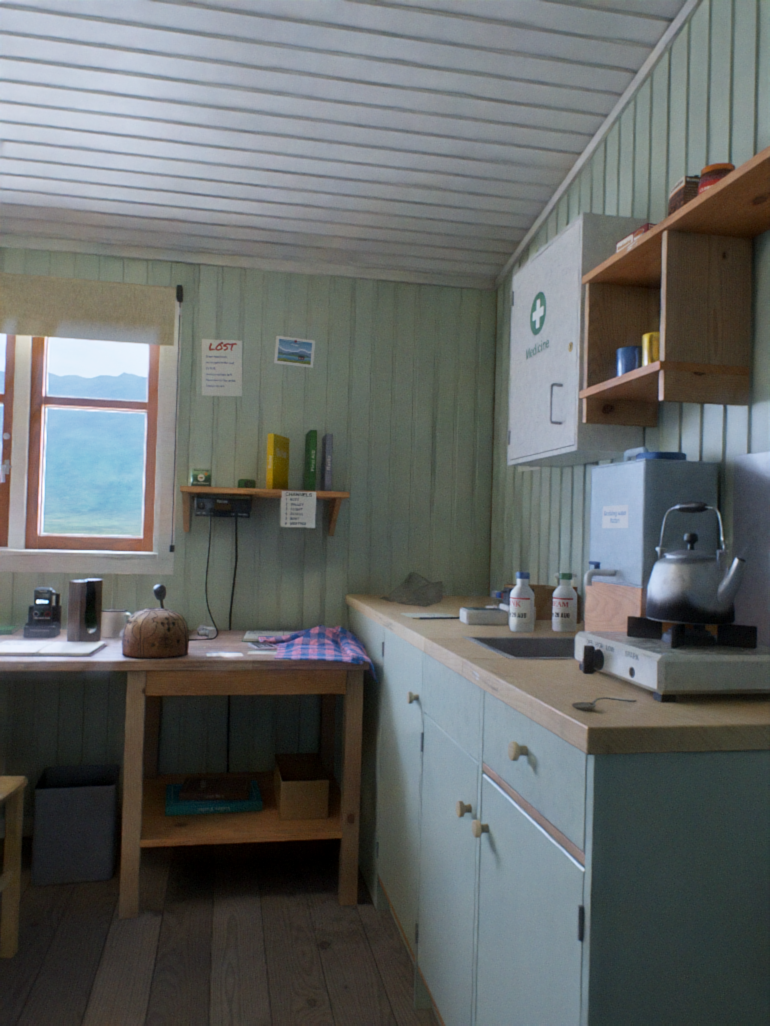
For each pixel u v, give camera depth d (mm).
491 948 1392
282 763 2800
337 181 2583
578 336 2021
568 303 2088
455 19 1949
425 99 2219
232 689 2366
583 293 2020
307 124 2316
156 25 1971
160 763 2964
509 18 1947
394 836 2174
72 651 2312
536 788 1219
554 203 2639
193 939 2187
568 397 2069
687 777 1061
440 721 1759
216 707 3005
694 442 1827
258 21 1951
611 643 1344
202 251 3000
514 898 1293
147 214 2759
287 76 2130
